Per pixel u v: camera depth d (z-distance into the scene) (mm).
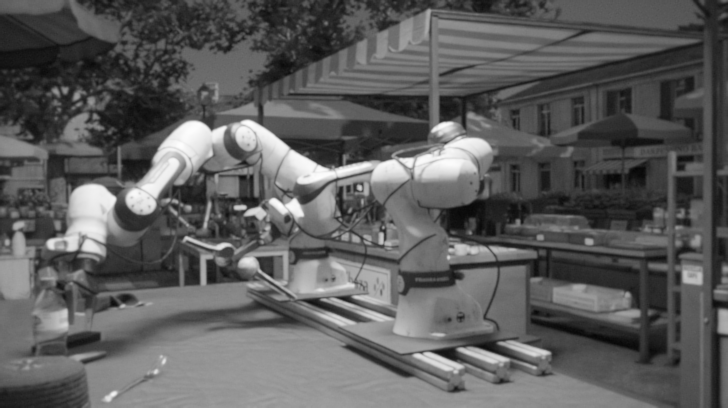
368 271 4465
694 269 2929
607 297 5210
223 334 1662
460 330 1424
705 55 2117
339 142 11435
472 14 3795
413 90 6721
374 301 1911
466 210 7565
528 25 3987
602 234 5053
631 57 5497
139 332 1696
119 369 1345
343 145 11478
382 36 4135
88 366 1370
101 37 3440
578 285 5726
